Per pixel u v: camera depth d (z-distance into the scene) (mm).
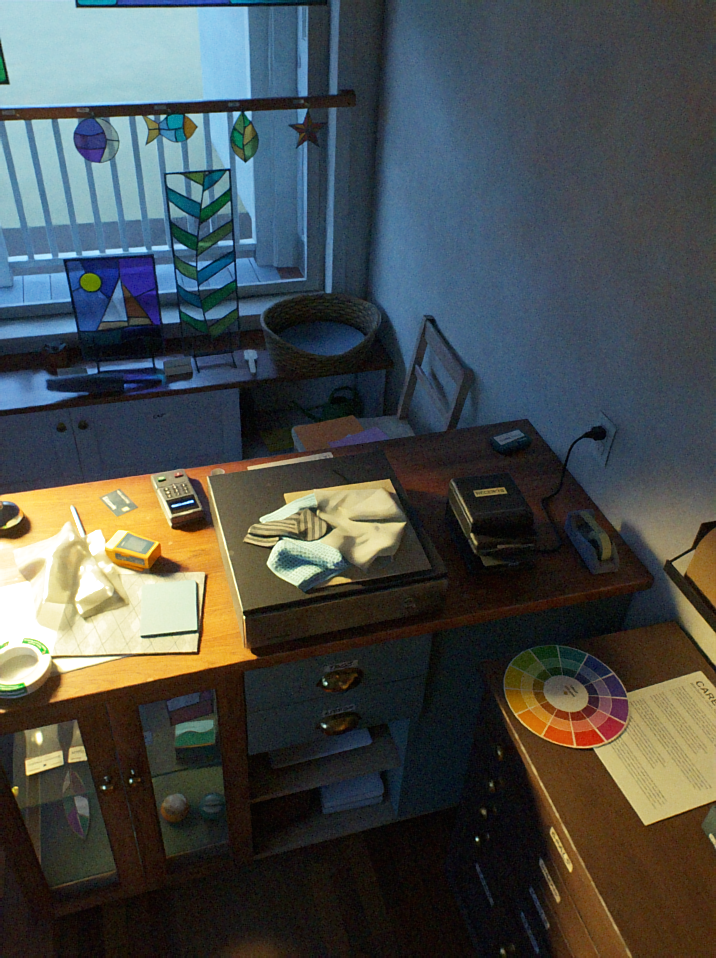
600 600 1874
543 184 2020
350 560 1618
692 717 1568
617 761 1490
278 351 3151
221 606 1706
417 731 2000
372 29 2869
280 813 2165
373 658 1742
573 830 1390
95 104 2722
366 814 2236
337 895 2183
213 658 1605
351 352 3148
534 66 1986
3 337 3137
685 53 1504
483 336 2461
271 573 1631
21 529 1861
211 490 1818
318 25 2919
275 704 1744
